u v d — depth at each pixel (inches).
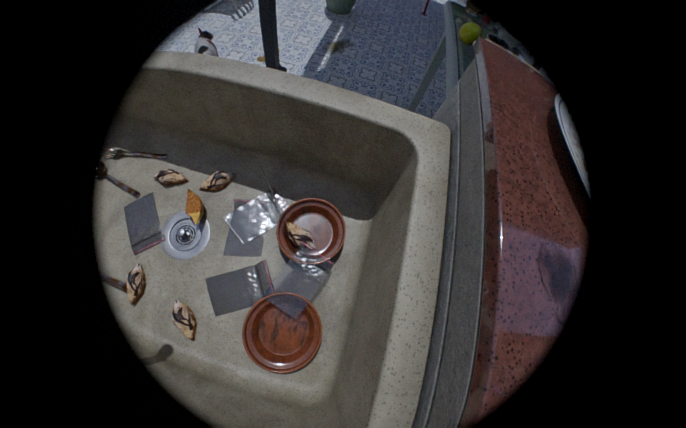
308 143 14.79
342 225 16.48
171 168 16.97
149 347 11.95
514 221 7.15
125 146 16.87
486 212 7.87
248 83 11.31
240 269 15.41
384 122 11.74
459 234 9.21
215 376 12.27
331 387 13.15
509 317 5.98
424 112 60.84
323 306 15.50
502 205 7.28
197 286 14.54
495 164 8.03
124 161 16.44
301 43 63.17
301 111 12.21
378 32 71.63
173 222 15.64
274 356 13.53
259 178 17.92
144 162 16.73
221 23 62.40
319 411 11.76
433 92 64.67
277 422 9.82
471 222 8.62
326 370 13.98
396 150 12.94
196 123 15.61
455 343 7.25
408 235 9.88
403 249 9.72
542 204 7.68
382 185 16.20
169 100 13.62
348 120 11.99
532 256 6.82
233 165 17.93
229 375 12.80
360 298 14.03
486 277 6.90
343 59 63.23
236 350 13.65
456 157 11.35
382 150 13.55
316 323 14.16
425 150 11.53
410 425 7.20
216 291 14.63
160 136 17.53
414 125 12.01
